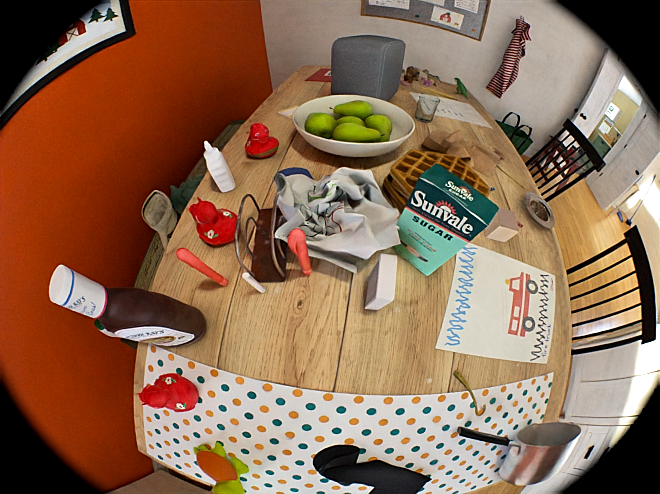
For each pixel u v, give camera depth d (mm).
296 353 298
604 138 1530
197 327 269
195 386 248
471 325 309
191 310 270
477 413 231
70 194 365
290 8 804
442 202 222
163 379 231
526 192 451
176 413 231
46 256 294
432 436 222
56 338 287
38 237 257
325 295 338
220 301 331
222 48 771
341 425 242
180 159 905
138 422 203
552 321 295
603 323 861
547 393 221
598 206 1505
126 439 385
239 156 485
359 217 320
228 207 414
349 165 463
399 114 462
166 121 708
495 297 328
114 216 591
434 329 310
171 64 534
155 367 267
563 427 125
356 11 818
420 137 525
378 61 370
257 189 433
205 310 323
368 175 344
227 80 996
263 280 344
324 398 264
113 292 164
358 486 175
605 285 345
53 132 205
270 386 271
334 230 362
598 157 389
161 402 181
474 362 280
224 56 835
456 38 862
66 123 239
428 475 176
